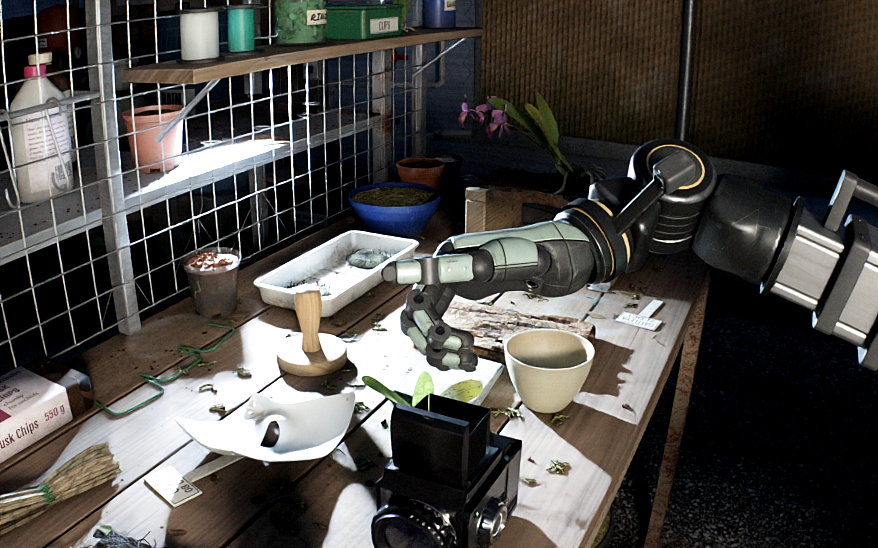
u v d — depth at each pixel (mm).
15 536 605
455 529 582
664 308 1123
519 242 515
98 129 901
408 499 589
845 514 1870
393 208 1339
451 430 562
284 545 635
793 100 2744
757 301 3073
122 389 872
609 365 957
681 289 1193
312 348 941
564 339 886
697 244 581
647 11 2884
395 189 1469
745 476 2077
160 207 3497
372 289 1179
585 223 538
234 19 976
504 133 3335
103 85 880
